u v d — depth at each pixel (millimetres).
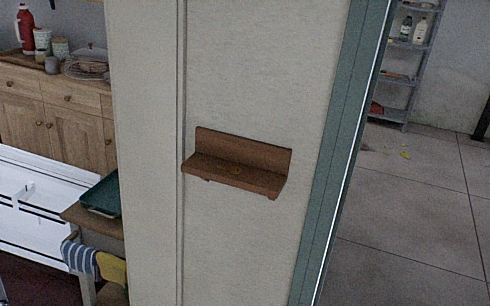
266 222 905
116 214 1396
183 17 736
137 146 913
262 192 777
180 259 1043
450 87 4057
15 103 2342
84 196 1495
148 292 1152
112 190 1566
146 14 754
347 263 2374
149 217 1006
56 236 1914
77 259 1378
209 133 835
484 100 4000
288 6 675
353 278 2273
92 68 2225
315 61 701
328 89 715
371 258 2428
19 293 1992
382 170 3372
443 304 2164
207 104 819
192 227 996
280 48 712
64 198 1751
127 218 1038
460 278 2346
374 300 2147
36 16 2502
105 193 1546
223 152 844
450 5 3739
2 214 1917
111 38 806
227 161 847
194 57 781
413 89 4176
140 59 804
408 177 3308
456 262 2462
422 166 3493
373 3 618
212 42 754
